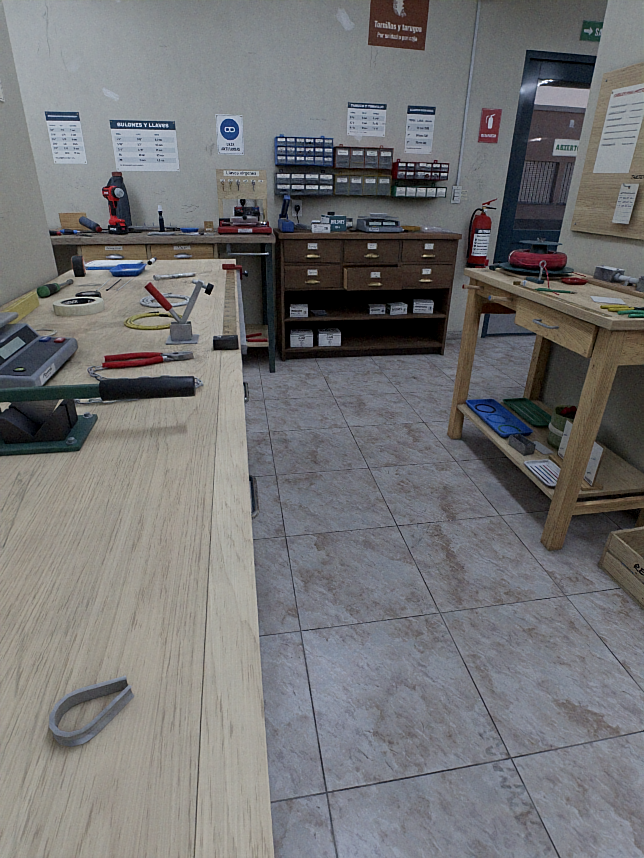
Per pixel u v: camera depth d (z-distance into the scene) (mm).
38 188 1525
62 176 3189
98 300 1193
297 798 1005
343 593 1530
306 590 1539
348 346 3632
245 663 313
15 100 1383
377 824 964
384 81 3256
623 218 1824
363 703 1199
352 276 3248
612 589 1557
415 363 3584
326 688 1234
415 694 1222
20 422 557
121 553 405
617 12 1817
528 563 1665
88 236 2808
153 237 2823
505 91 3404
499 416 2274
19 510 455
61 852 219
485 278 1997
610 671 1285
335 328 3712
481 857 914
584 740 1119
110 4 2836
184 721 277
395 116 3362
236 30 2997
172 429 614
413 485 2099
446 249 3402
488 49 3269
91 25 2865
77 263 1626
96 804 237
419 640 1372
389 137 3416
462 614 1459
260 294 3757
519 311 1790
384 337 3871
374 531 1812
